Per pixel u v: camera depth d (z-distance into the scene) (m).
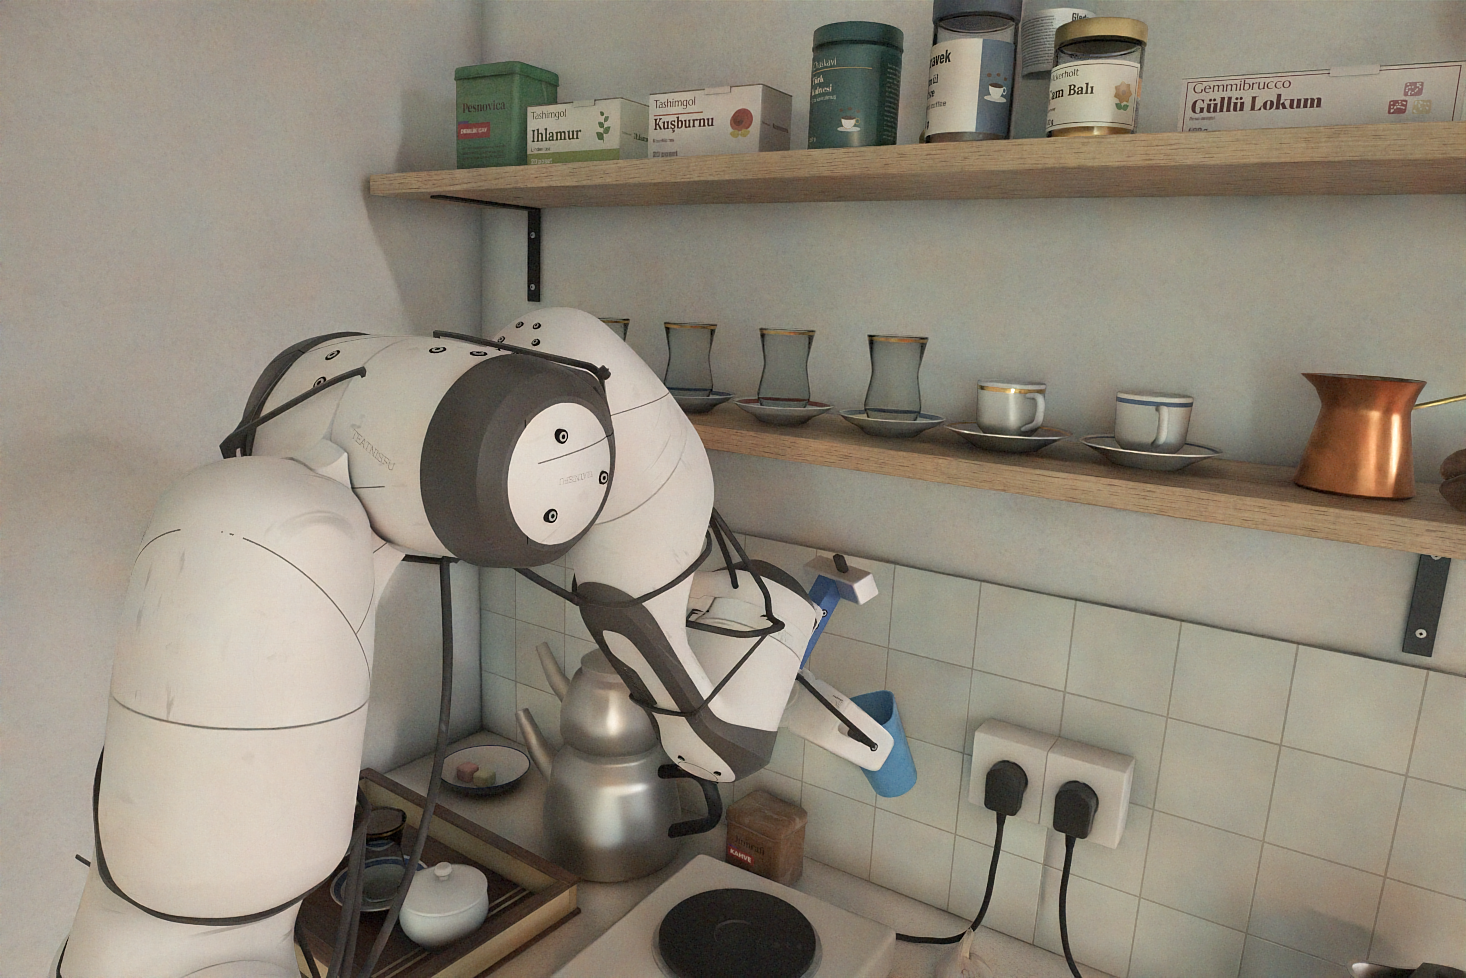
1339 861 0.874
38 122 0.910
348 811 0.452
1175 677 0.933
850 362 1.091
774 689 0.768
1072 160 0.738
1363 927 0.871
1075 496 0.774
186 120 1.024
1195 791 0.937
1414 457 0.809
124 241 0.991
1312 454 0.744
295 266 1.155
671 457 0.595
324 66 1.146
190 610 0.392
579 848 1.133
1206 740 0.925
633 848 1.135
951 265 1.010
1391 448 0.710
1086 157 0.732
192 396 1.075
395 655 1.367
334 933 1.018
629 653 0.665
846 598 0.942
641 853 1.142
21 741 0.977
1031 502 0.999
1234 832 0.922
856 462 0.879
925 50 0.991
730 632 0.690
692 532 0.636
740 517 1.206
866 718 0.882
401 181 1.165
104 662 1.036
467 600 1.466
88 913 0.428
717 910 0.978
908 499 1.076
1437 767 0.821
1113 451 0.799
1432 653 0.822
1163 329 0.905
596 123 1.035
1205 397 0.893
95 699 1.033
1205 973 0.956
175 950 0.453
